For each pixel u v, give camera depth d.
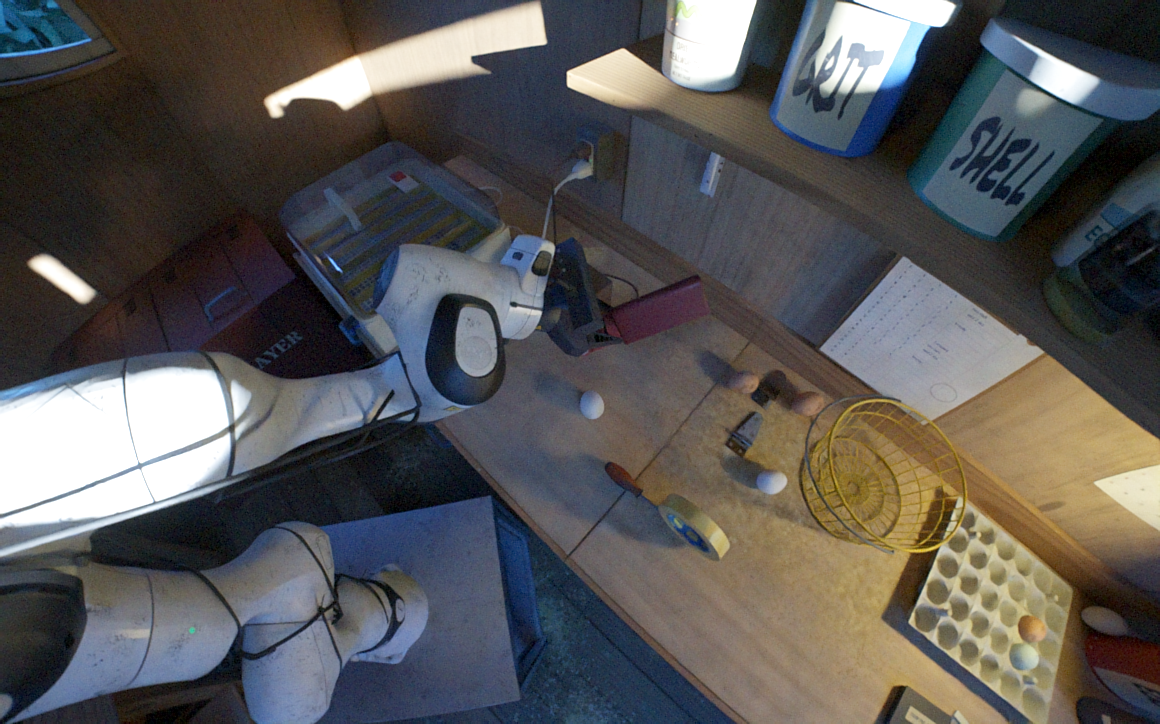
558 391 0.760
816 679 0.512
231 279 1.071
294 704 0.359
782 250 0.643
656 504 0.653
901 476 0.670
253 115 1.109
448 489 1.504
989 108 0.250
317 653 0.405
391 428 1.629
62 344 0.950
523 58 0.755
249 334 1.071
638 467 0.685
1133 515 0.420
